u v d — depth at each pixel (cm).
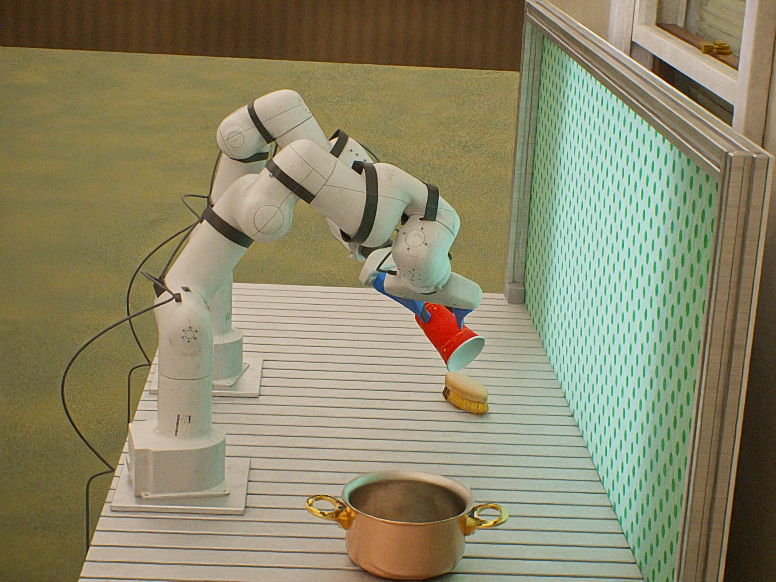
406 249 226.0
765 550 187.9
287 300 330.1
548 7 311.1
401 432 258.3
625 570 212.1
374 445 252.0
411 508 218.0
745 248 162.6
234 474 234.6
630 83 213.0
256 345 299.2
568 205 284.7
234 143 263.0
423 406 271.0
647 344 213.7
